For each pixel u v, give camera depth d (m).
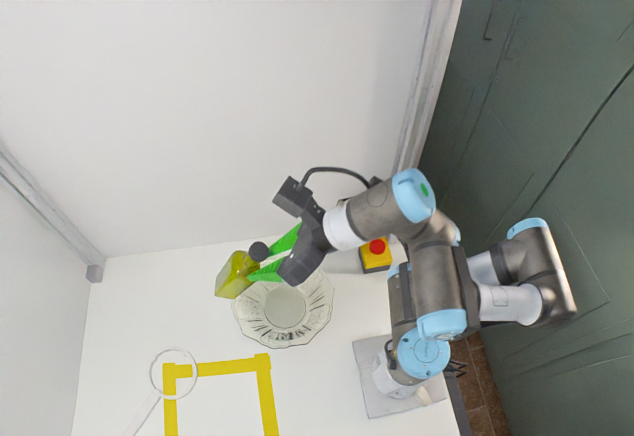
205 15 0.424
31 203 0.598
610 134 0.691
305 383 0.684
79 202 0.674
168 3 0.397
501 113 1.162
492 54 1.132
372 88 0.580
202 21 0.431
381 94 0.594
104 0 0.368
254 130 0.616
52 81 0.439
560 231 0.923
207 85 0.520
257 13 0.438
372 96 0.595
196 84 0.514
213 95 0.538
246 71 0.514
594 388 0.789
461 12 1.262
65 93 0.462
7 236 0.531
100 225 0.753
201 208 0.770
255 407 0.652
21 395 0.496
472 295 0.373
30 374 0.525
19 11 0.351
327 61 0.523
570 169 0.853
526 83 0.981
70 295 0.712
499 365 1.326
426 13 0.461
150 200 0.716
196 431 0.614
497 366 1.343
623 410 0.707
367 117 0.634
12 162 0.525
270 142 0.646
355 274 0.841
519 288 0.414
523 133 1.054
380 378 0.631
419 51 0.518
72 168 0.592
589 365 0.807
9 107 0.452
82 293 0.768
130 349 0.719
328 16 0.459
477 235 1.472
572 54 0.758
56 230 0.679
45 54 0.402
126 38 0.421
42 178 0.592
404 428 0.616
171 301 0.799
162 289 0.818
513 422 1.197
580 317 0.847
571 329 0.886
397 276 0.615
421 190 0.377
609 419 0.746
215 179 0.702
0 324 0.483
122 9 0.385
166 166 0.645
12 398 0.478
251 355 0.722
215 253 0.882
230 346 0.734
